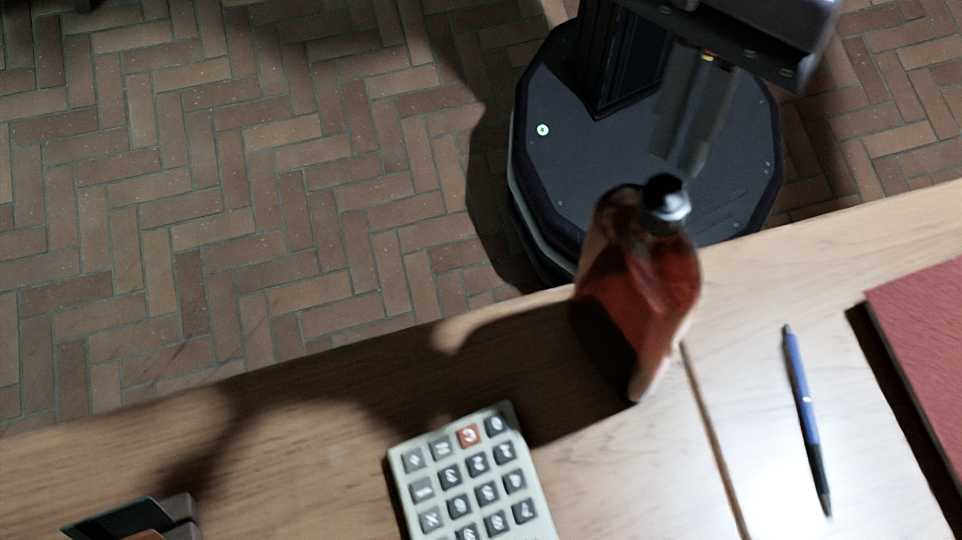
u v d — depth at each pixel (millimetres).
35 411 1639
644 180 1597
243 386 716
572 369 738
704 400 735
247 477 689
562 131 1627
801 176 1932
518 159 1604
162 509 612
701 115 519
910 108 2016
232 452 695
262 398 713
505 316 753
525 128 1626
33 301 1718
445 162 1892
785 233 801
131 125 1878
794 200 1907
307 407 712
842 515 706
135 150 1858
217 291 1747
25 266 1744
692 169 543
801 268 788
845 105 2010
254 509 680
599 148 1618
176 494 681
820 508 707
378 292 1767
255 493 684
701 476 710
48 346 1686
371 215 1832
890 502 712
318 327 1731
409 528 670
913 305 750
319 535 675
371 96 1945
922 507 713
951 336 742
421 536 666
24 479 680
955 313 750
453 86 1969
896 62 2063
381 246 1806
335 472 694
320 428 706
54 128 1864
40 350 1682
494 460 691
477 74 1985
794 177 1930
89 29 1963
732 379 744
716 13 468
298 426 706
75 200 1806
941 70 2062
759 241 796
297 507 682
